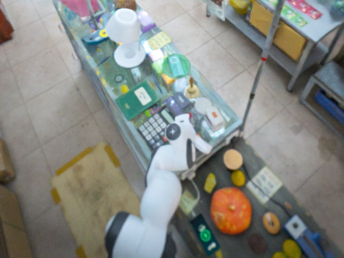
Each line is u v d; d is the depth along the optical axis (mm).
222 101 1680
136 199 2164
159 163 1230
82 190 2223
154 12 3403
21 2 3637
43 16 3458
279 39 1035
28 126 2582
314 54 2655
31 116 2642
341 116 2337
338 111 2339
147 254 850
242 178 1492
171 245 876
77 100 2721
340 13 2213
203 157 1562
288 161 2282
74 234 2045
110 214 2111
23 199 2208
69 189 2232
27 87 2840
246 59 2915
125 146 2424
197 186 1537
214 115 1507
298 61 2578
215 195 1440
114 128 2528
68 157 2391
